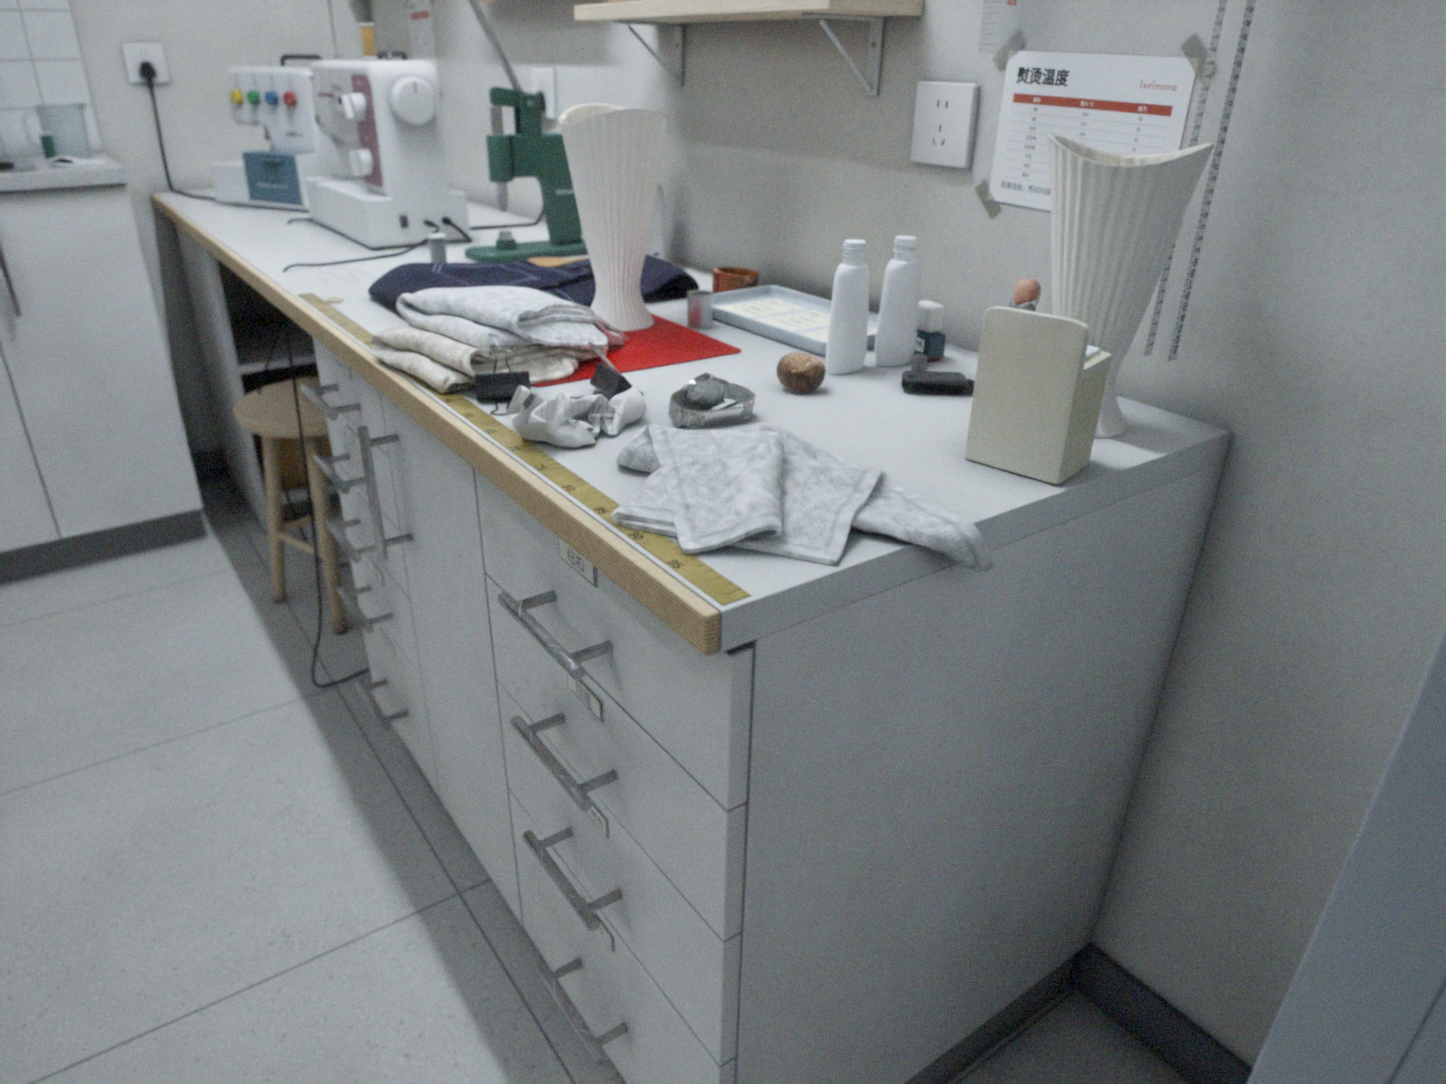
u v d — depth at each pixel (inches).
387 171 62.67
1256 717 36.92
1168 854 41.91
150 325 80.76
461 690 45.28
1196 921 41.53
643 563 24.98
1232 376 34.42
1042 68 37.41
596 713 31.91
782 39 48.95
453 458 37.69
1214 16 31.75
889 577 26.16
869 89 44.59
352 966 48.75
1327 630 33.84
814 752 27.24
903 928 34.63
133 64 86.27
